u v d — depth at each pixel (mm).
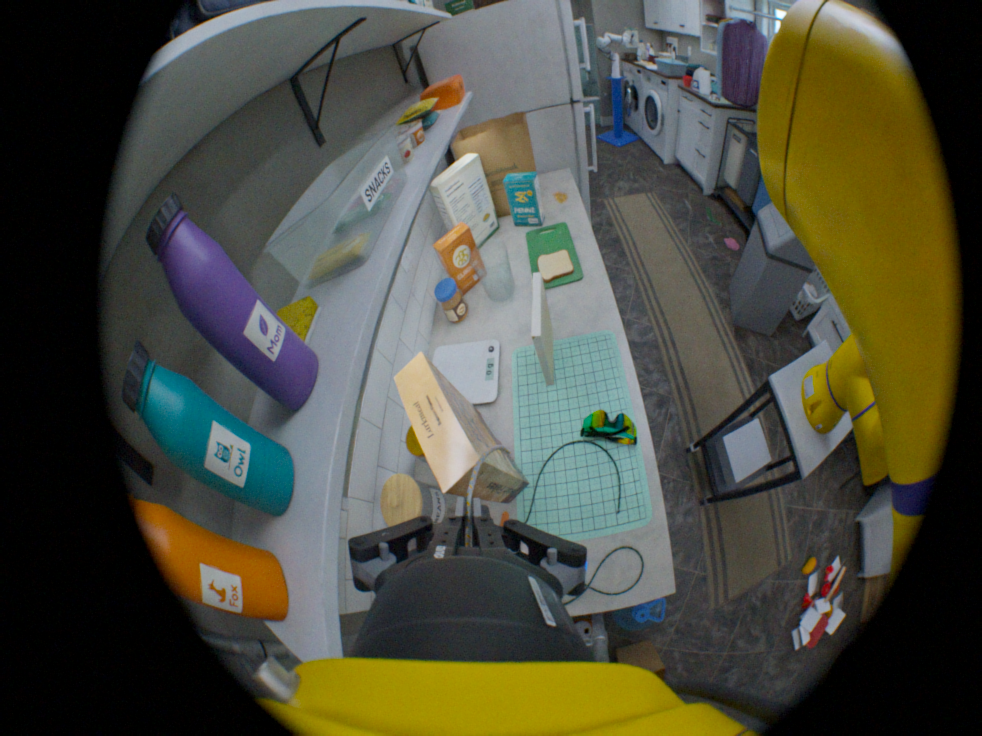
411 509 384
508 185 922
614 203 2502
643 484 472
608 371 639
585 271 843
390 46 656
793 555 592
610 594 356
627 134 3430
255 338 145
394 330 634
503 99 1029
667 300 1755
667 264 1934
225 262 117
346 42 327
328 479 154
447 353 756
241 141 197
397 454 540
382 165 345
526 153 924
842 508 527
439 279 966
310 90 340
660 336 1618
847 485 581
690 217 2190
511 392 667
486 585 51
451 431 326
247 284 146
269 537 118
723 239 1955
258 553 88
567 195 1114
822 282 1273
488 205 979
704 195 2340
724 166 2083
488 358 717
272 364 163
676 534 969
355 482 385
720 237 1975
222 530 95
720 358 1418
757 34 974
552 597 56
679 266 1897
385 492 406
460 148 887
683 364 1473
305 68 281
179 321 109
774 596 510
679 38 2296
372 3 230
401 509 385
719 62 1337
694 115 2042
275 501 125
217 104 101
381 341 572
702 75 1744
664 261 1957
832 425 354
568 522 465
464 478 296
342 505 160
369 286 280
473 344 754
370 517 390
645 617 581
